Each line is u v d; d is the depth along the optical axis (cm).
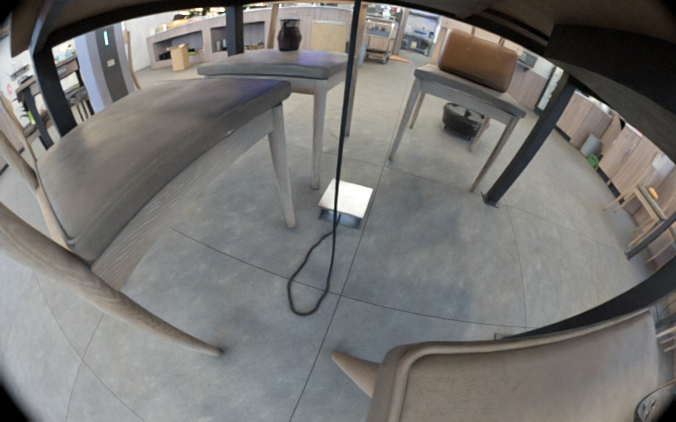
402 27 417.3
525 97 310.5
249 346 39.1
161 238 54.1
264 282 51.1
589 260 64.3
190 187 22.0
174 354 32.8
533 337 8.1
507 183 72.4
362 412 30.6
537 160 129.1
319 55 53.2
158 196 17.6
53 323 19.7
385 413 5.8
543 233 73.9
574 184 117.7
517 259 63.1
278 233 62.0
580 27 9.9
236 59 48.1
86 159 13.5
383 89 177.1
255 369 35.4
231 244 57.2
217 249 55.4
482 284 55.9
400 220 70.5
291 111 120.9
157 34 223.4
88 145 15.2
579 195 107.0
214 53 258.4
